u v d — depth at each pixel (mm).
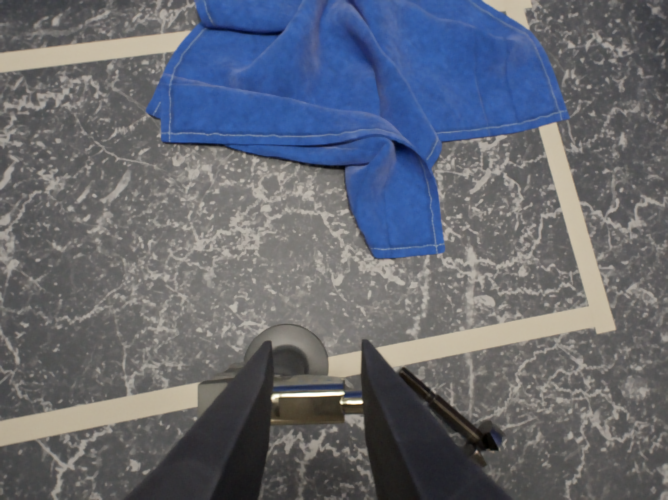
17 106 384
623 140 421
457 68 415
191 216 379
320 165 395
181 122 383
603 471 370
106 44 398
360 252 385
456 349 378
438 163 404
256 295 373
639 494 370
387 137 366
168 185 382
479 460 337
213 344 364
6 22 395
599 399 380
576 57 432
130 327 361
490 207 400
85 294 363
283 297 374
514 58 414
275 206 386
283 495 350
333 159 379
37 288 361
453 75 415
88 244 369
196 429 73
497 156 409
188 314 366
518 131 412
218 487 64
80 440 345
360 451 359
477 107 413
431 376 373
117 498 341
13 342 353
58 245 368
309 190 391
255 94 381
